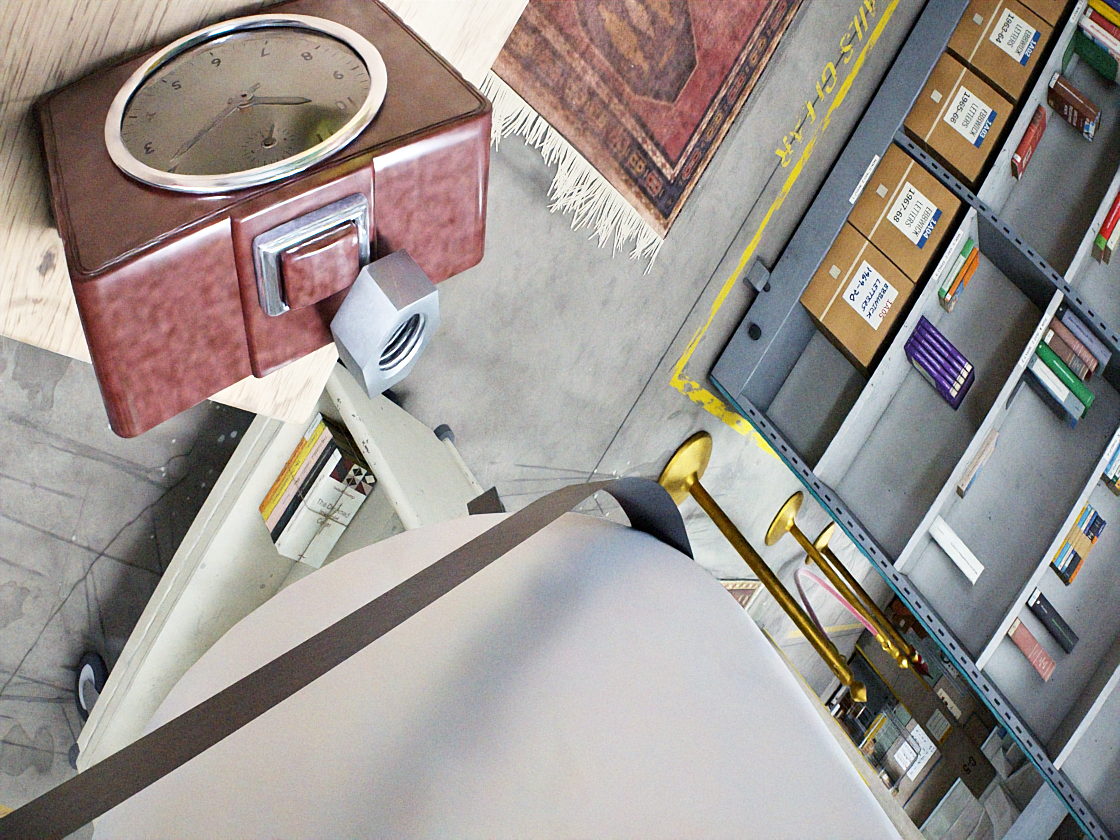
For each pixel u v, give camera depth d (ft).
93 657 4.627
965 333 7.999
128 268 0.591
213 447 4.683
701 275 7.540
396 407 4.765
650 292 7.097
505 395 6.467
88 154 0.679
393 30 0.871
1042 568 6.431
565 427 7.350
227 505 4.070
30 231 0.823
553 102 5.068
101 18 0.758
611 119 5.520
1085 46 6.808
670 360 8.021
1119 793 6.356
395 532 5.198
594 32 4.956
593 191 5.819
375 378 0.750
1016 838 19.618
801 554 16.685
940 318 8.181
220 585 4.314
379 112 0.756
